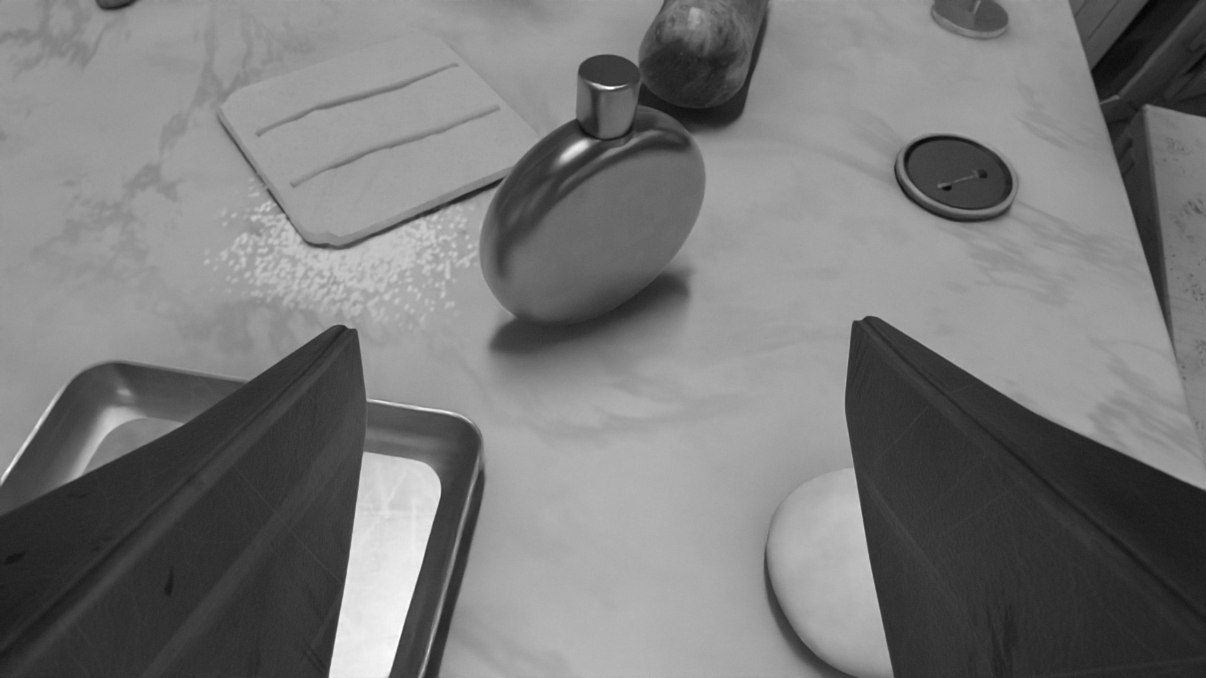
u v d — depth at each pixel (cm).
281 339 32.1
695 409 31.3
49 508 5.6
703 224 37.4
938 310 35.1
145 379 29.2
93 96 40.4
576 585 26.8
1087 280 36.7
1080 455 6.0
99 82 41.1
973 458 6.5
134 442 28.8
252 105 39.4
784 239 37.2
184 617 5.8
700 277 35.4
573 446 30.0
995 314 35.1
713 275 35.5
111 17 44.5
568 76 43.7
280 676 7.3
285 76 41.0
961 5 49.7
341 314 33.1
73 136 38.6
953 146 40.9
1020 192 40.1
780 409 31.5
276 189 36.3
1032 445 6.2
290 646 7.5
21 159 37.4
